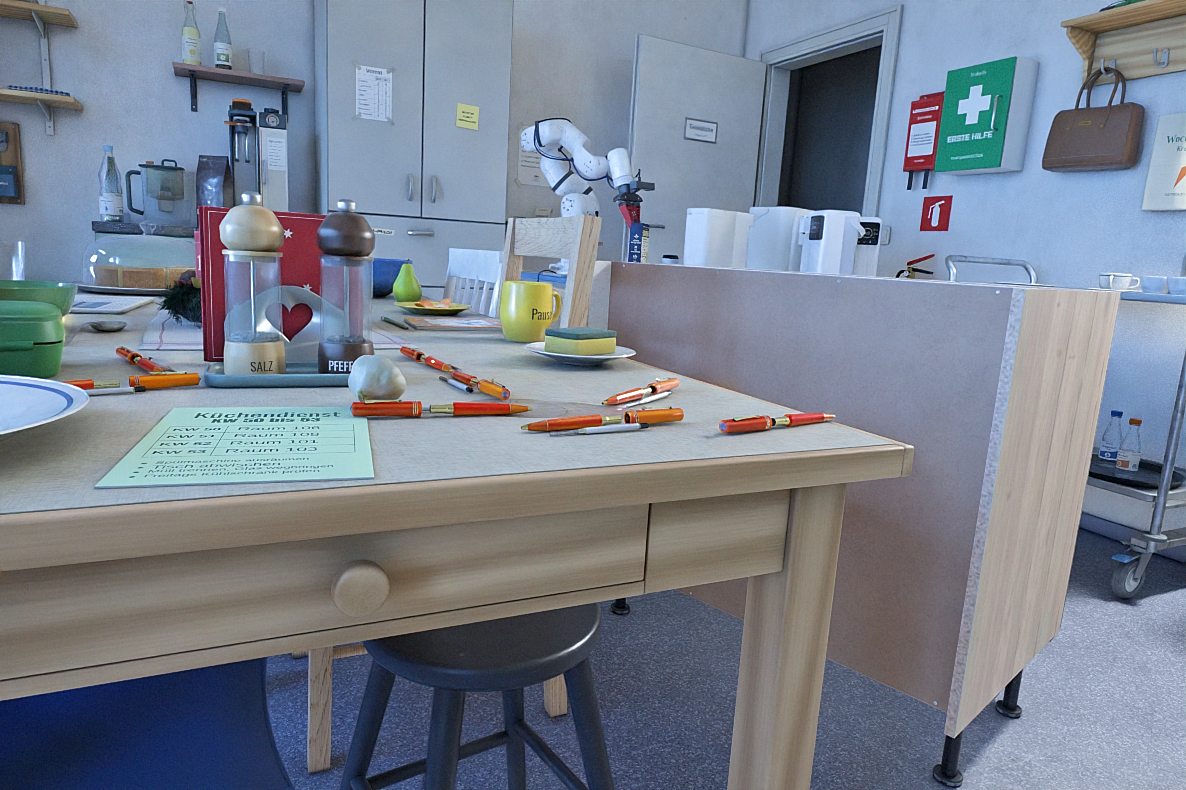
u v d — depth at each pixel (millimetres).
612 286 1738
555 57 3996
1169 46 2475
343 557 482
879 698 1598
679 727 1459
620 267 1715
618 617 1889
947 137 3093
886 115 3520
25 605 411
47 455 472
